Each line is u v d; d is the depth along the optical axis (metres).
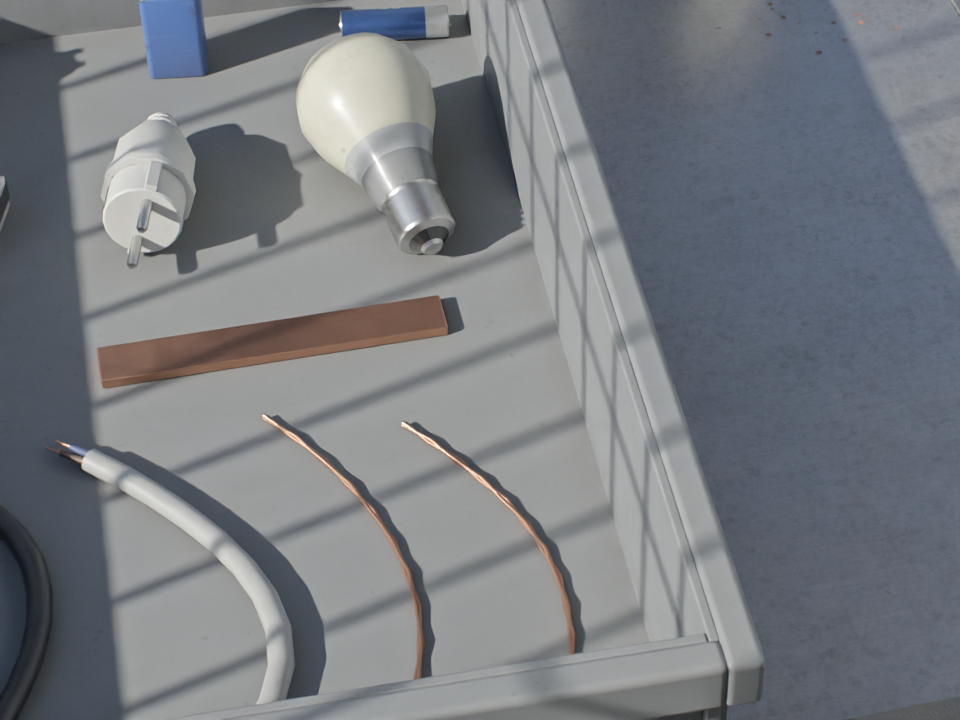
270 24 1.159
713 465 0.972
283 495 0.953
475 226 1.058
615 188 1.088
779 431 0.984
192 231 1.060
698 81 1.138
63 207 1.072
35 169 1.090
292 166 1.088
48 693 0.889
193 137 1.103
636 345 0.877
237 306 1.027
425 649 0.899
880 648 0.907
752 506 0.956
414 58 1.060
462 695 0.772
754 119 1.118
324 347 1.002
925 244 1.058
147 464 0.966
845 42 1.156
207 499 0.952
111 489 0.957
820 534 0.946
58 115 1.116
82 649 0.902
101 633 0.907
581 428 0.974
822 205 1.077
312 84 1.051
